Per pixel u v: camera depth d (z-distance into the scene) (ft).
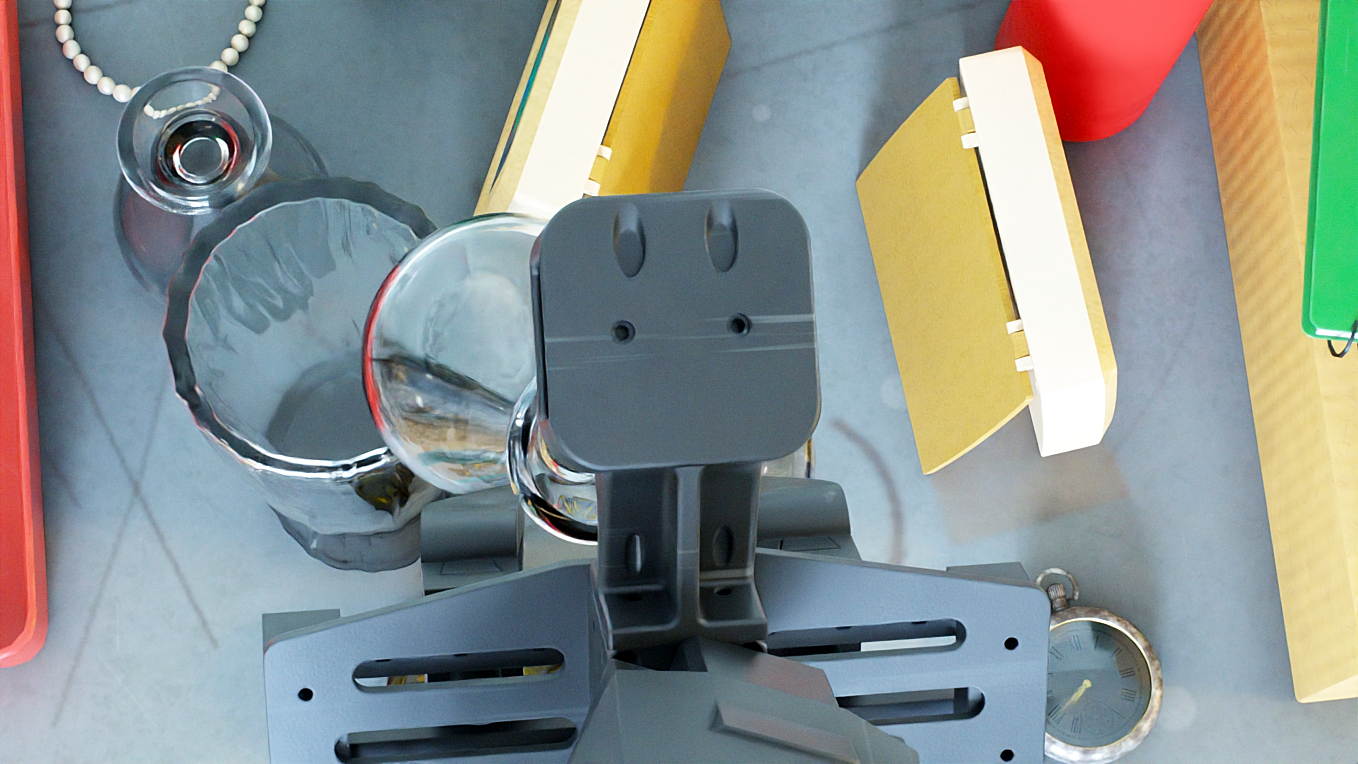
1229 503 3.242
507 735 1.965
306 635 1.865
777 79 3.320
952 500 3.232
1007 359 2.943
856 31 3.334
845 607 1.909
